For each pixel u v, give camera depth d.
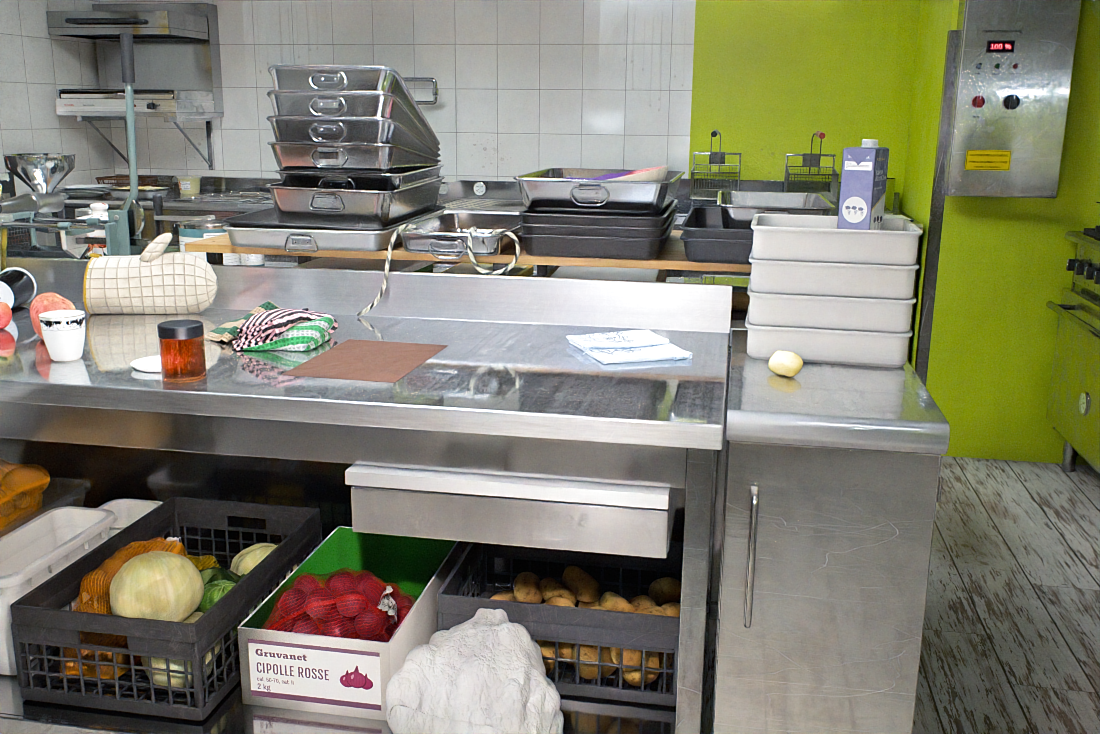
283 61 4.941
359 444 1.659
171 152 5.155
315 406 1.641
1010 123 3.598
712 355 1.968
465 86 4.811
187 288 2.280
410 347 2.004
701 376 1.810
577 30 4.660
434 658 1.772
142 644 1.891
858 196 1.930
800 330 1.882
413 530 1.672
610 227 2.239
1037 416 3.950
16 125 4.512
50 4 4.688
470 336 2.111
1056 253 3.801
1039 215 3.781
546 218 2.267
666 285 2.178
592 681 2.042
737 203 2.583
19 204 2.787
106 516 2.287
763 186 4.595
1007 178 3.641
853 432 1.557
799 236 1.849
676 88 4.641
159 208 3.132
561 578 2.339
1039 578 2.983
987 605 2.815
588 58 4.680
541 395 1.677
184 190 4.920
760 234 1.865
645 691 1.976
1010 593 2.887
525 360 1.912
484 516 1.643
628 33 4.623
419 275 2.272
